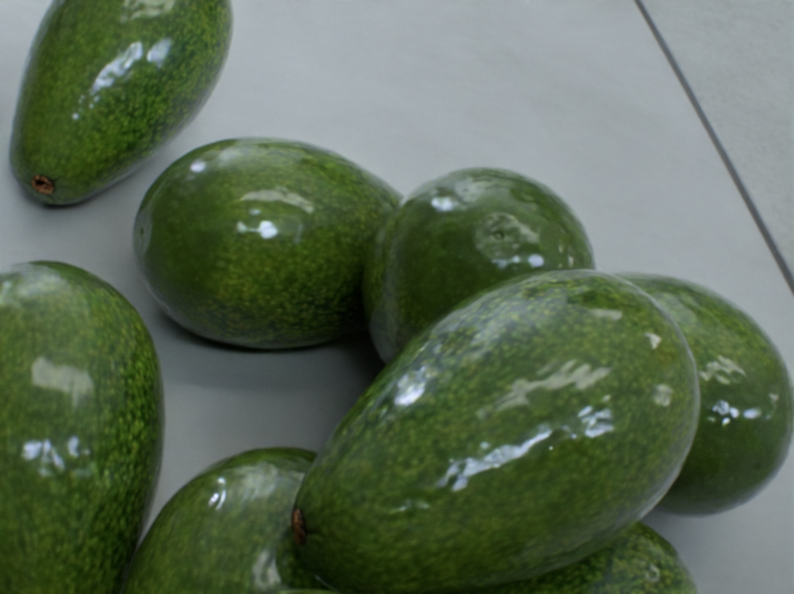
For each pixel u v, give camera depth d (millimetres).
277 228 384
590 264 361
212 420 404
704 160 584
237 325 395
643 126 592
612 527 289
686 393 297
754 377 369
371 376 435
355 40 584
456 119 557
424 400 277
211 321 394
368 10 606
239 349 429
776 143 611
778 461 374
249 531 292
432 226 351
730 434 364
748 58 667
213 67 461
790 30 706
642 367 287
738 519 428
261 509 296
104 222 457
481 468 269
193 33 447
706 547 415
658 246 527
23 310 316
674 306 386
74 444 305
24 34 527
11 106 491
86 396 310
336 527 269
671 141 588
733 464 365
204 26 451
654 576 317
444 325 296
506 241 344
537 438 272
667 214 545
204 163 392
